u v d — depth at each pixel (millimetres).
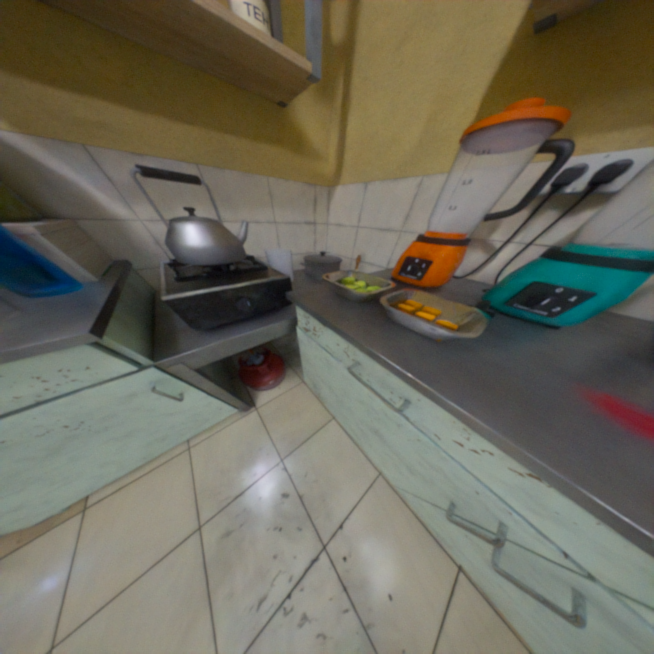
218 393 561
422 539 512
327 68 547
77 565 449
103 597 414
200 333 436
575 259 254
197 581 437
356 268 835
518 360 230
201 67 409
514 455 146
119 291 390
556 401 178
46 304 299
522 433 149
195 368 430
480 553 317
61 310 285
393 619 407
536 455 136
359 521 536
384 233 704
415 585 447
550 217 383
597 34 267
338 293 382
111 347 293
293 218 813
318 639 384
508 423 156
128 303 411
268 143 584
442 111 425
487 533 263
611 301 247
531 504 171
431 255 393
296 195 751
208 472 620
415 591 439
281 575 450
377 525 531
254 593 427
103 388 318
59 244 349
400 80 454
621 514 109
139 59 371
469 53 358
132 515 526
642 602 135
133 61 369
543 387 193
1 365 217
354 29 472
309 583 442
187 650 369
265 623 397
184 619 396
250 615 404
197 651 368
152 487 580
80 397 304
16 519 410
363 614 411
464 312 280
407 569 467
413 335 269
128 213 507
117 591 422
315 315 324
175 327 453
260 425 764
